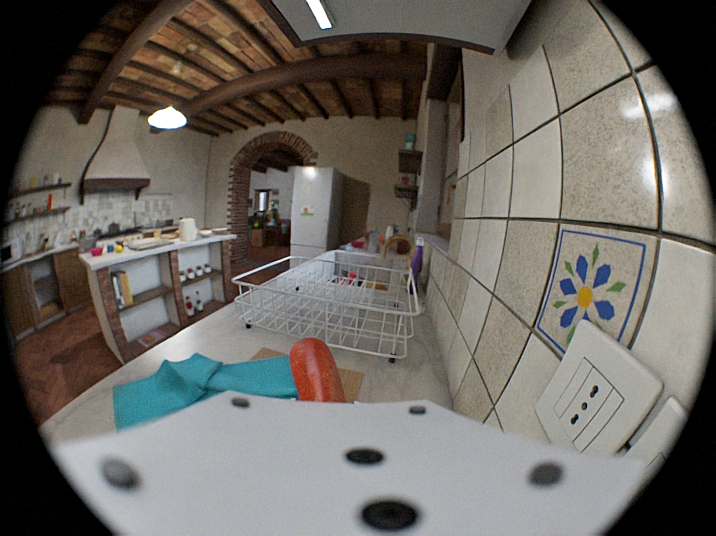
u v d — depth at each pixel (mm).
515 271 199
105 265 720
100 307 803
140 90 1120
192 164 3378
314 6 123
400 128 3030
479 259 312
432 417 53
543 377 117
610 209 68
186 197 3470
